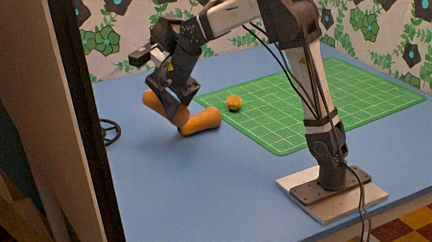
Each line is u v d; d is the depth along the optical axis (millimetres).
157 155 1375
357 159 1358
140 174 1304
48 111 853
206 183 1273
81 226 1004
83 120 706
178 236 1116
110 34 1680
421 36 1611
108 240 838
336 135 1123
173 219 1162
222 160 1355
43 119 939
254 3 1040
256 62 1872
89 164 747
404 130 1479
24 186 2434
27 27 746
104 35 1672
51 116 844
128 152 1387
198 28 1139
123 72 1772
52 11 613
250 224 1148
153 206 1200
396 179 1285
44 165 1196
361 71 1801
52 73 702
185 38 1163
